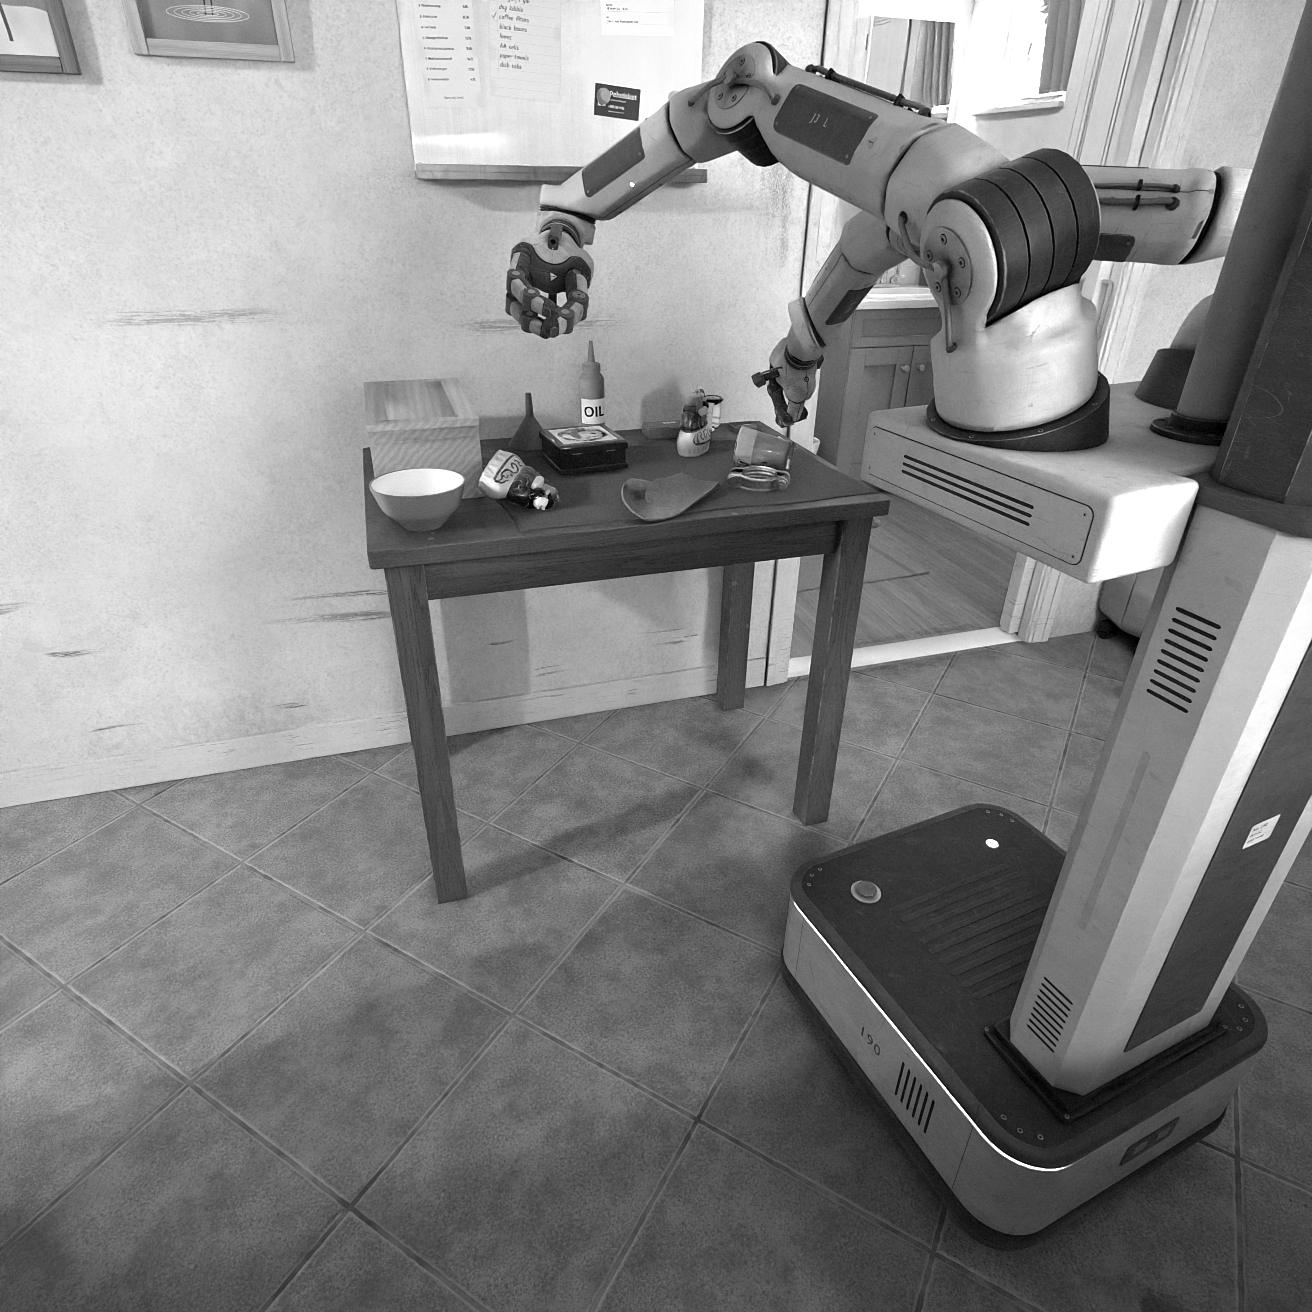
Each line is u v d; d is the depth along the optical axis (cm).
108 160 141.9
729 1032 141.4
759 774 203.1
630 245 173.3
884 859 140.9
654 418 192.6
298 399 168.3
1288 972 153.8
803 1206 117.5
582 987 148.9
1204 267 218.0
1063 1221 108.1
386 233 159.2
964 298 74.4
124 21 134.4
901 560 317.0
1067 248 71.3
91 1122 126.6
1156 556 73.8
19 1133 125.0
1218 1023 112.0
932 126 78.2
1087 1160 101.6
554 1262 111.1
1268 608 70.4
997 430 79.9
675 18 156.1
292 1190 118.5
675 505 142.3
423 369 172.6
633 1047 138.7
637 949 156.4
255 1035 139.8
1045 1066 104.1
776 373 147.9
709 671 230.5
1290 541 67.6
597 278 174.4
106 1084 131.9
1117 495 68.4
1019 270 70.8
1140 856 85.4
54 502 163.9
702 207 174.0
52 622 174.3
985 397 78.4
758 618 228.4
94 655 180.0
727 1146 124.7
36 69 132.7
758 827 186.4
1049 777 203.5
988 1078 106.6
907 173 77.6
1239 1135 127.2
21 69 132.1
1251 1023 114.1
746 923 162.2
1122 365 222.7
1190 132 198.9
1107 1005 95.1
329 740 205.4
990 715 227.0
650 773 202.8
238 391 164.3
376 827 184.8
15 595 169.7
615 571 144.2
